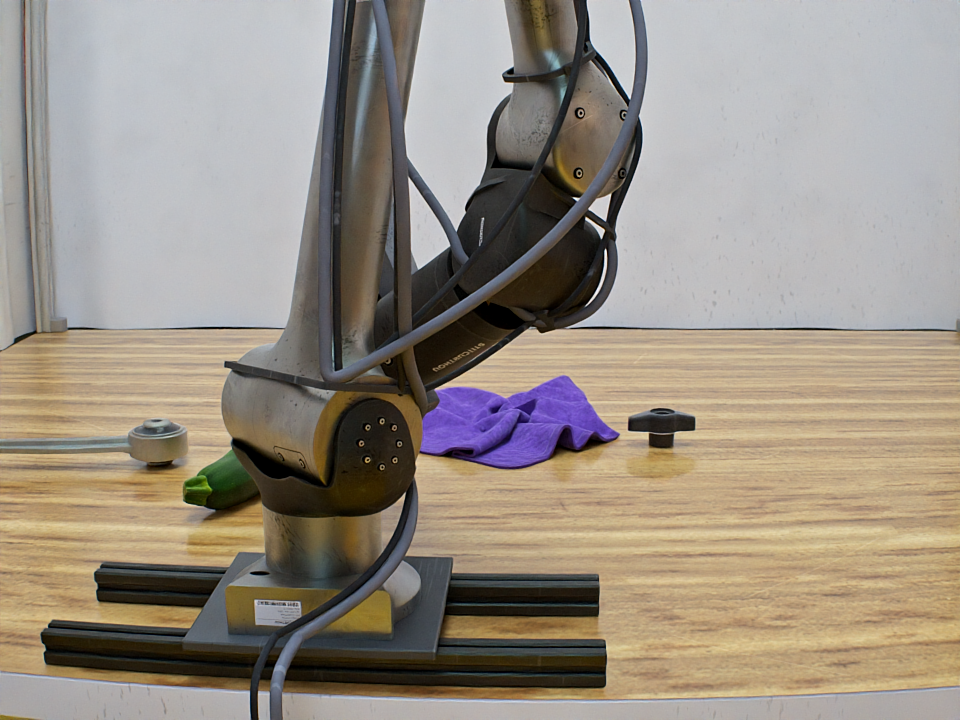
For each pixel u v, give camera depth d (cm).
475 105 155.3
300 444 61.2
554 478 98.1
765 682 62.6
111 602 73.2
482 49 153.9
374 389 61.1
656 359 140.9
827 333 155.3
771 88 152.6
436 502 92.6
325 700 62.3
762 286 157.9
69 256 162.0
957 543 81.1
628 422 106.3
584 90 69.5
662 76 152.6
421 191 73.3
